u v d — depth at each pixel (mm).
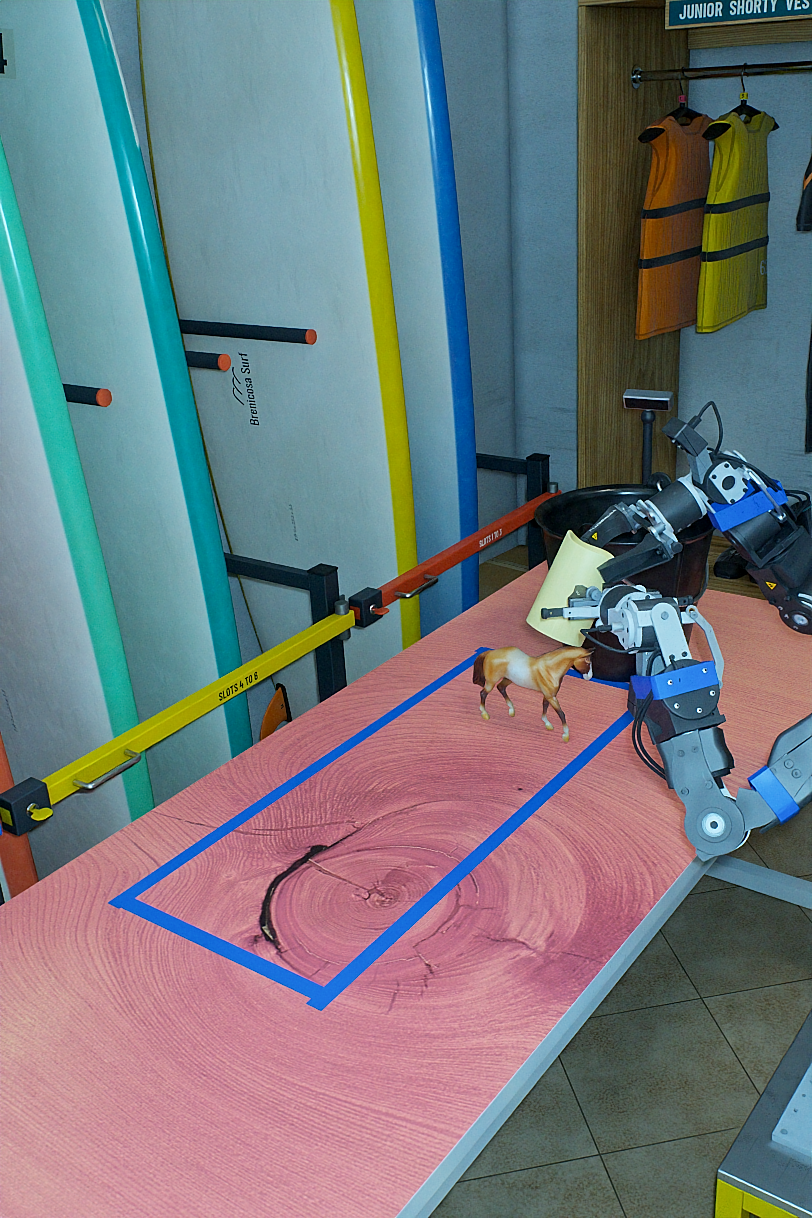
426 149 2424
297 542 2752
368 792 1770
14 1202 1139
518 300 3936
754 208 3085
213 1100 1242
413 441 2750
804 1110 1601
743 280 3107
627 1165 2124
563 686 2044
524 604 2373
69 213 1928
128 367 1989
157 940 1484
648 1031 2418
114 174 1852
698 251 3235
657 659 1300
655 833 1634
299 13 2169
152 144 2492
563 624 1513
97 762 1793
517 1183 2102
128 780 2091
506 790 1754
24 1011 1380
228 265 2499
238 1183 1145
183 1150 1184
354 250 2308
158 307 1921
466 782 1780
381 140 2466
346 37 2154
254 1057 1294
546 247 3813
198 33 2311
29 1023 1361
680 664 1242
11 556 1959
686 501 1506
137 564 2204
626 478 3530
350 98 2191
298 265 2394
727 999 2489
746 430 3646
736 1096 2253
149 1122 1219
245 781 1817
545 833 1648
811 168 2727
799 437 3560
